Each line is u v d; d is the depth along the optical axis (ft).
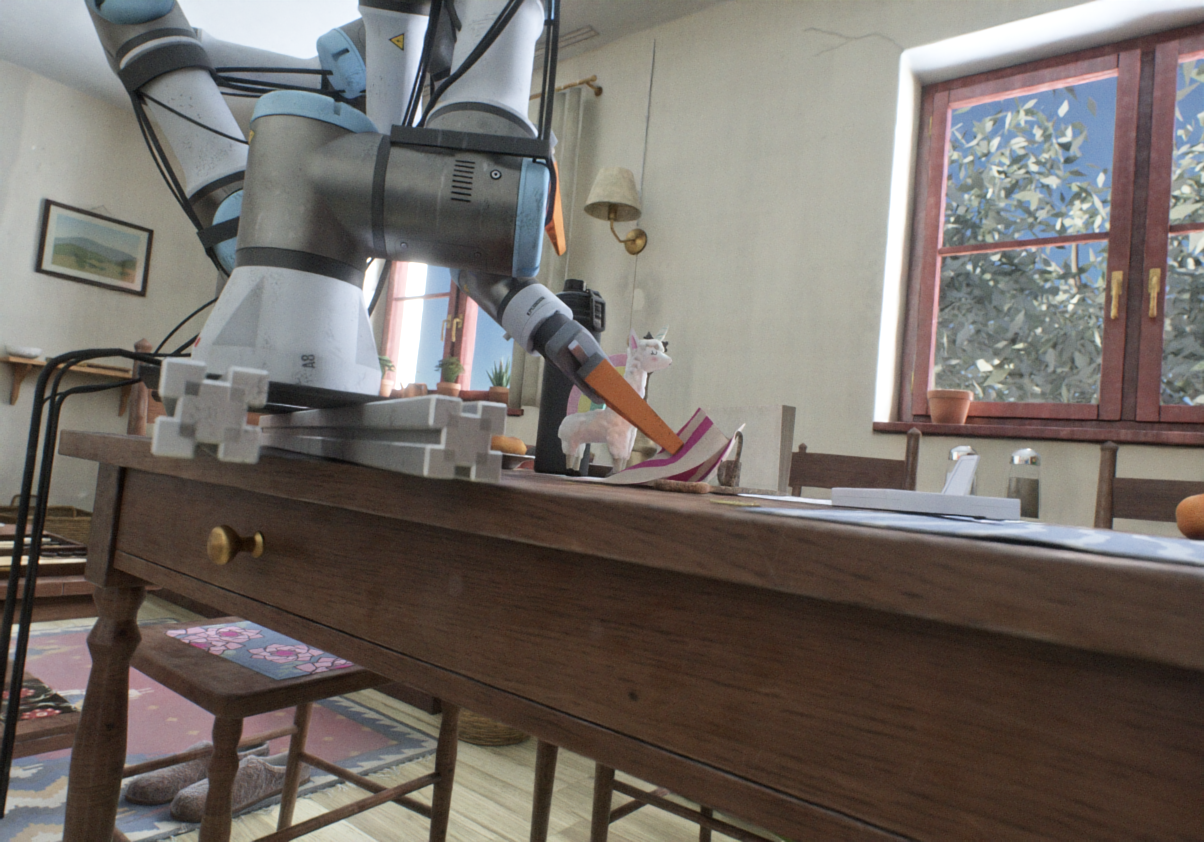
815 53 7.892
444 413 1.176
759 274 8.026
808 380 7.563
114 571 2.510
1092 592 0.746
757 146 8.205
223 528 1.861
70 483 12.817
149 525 2.360
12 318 12.087
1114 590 0.735
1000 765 0.880
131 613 2.589
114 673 2.554
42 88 12.281
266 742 5.624
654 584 1.199
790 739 1.037
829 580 0.910
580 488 1.499
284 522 1.885
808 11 7.990
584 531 1.149
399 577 1.589
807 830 1.013
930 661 0.938
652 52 9.200
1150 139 6.530
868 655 0.985
